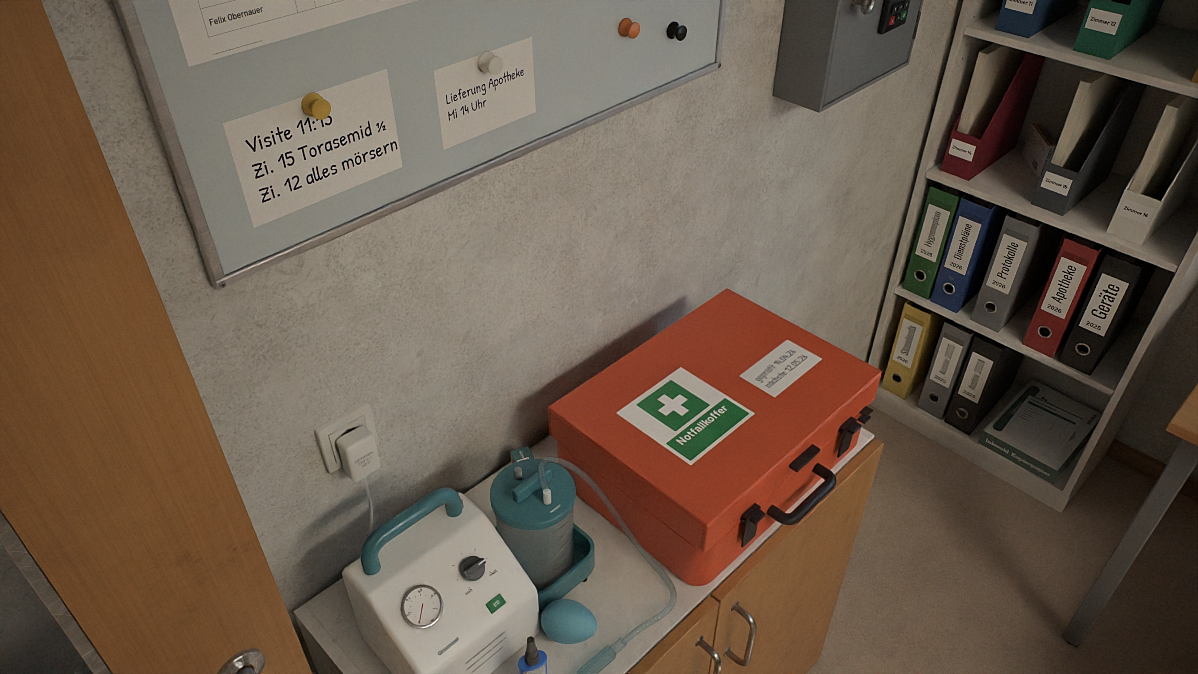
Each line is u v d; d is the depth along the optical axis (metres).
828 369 1.395
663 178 1.428
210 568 0.822
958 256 2.203
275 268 0.976
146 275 0.644
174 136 0.812
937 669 1.998
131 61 0.771
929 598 2.144
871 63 1.543
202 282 0.920
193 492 0.766
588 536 1.279
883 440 2.559
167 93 0.793
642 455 1.253
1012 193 2.060
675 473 1.226
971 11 1.908
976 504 2.372
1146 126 2.040
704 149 1.474
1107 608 2.119
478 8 0.995
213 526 0.801
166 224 0.863
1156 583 2.174
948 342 2.344
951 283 2.254
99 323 0.635
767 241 1.791
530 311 1.339
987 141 2.071
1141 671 1.992
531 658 1.098
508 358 1.354
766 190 1.691
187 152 0.831
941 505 2.370
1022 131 2.255
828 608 1.769
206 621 0.850
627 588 1.267
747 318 1.498
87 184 0.585
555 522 1.154
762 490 1.245
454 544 1.131
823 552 1.537
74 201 0.584
